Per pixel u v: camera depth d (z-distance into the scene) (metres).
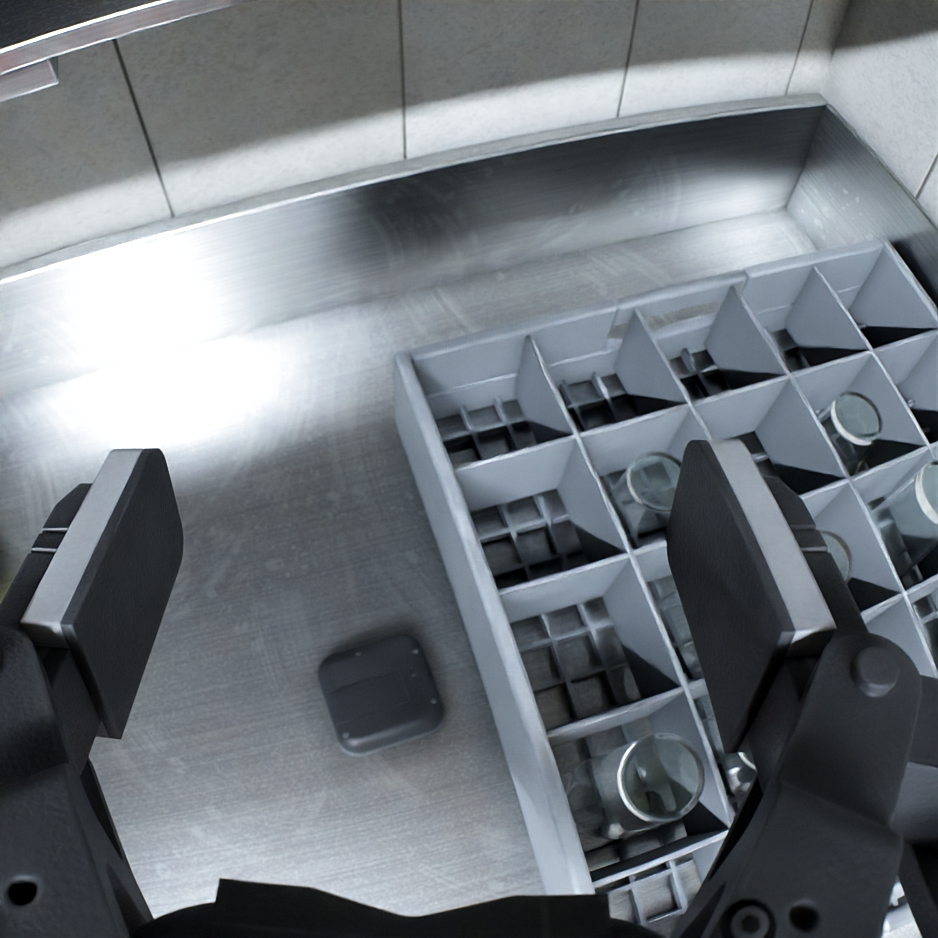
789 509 0.085
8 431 0.735
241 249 0.652
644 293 0.572
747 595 0.076
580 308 0.574
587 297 0.699
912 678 0.056
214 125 0.565
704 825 0.414
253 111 0.561
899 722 0.053
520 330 0.573
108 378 0.746
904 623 0.417
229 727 0.557
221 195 0.625
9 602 0.093
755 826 0.050
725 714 0.080
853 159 0.580
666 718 0.458
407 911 0.470
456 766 0.515
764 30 0.541
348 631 0.580
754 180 0.675
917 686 0.055
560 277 0.717
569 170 0.635
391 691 0.523
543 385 0.566
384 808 0.509
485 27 0.526
